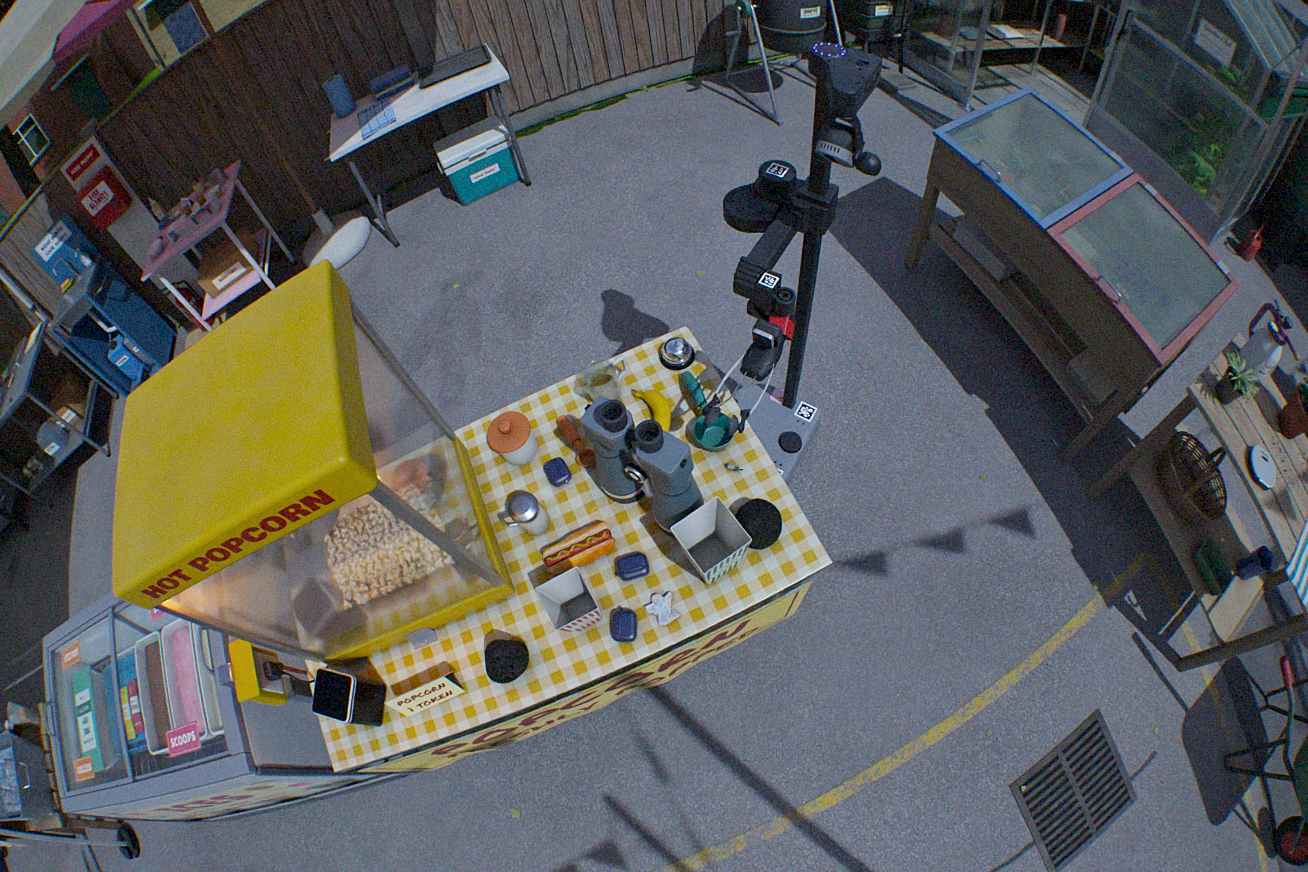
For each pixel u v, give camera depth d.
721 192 2.704
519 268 2.610
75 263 2.017
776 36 2.626
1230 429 1.057
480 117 3.001
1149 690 1.408
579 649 1.089
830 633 1.732
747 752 1.594
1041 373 2.054
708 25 3.017
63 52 1.345
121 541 0.571
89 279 1.997
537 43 2.733
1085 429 1.676
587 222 2.702
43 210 1.703
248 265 2.432
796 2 2.390
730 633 1.221
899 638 1.691
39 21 0.457
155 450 0.635
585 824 1.533
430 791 1.609
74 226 1.861
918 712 1.570
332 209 3.024
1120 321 1.335
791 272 2.414
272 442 0.606
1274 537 0.896
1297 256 2.100
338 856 1.489
